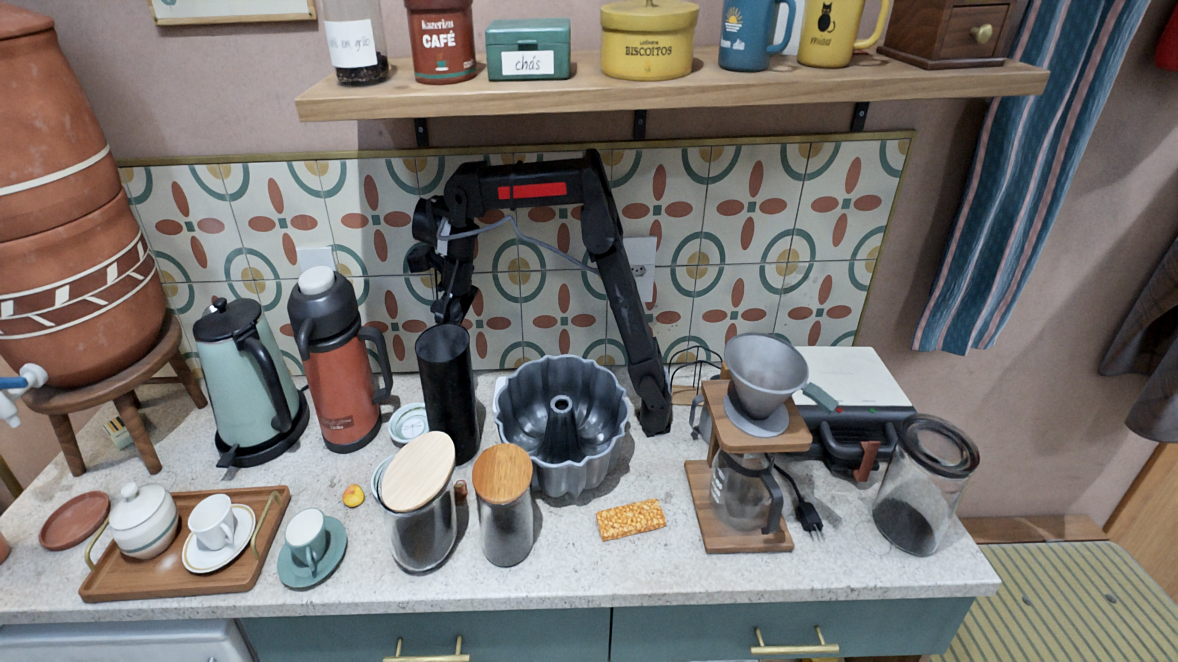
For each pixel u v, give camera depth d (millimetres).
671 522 863
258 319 939
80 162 788
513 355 1154
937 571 786
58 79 763
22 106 716
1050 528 1377
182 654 845
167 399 1132
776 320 1119
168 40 876
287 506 910
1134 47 893
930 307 1032
